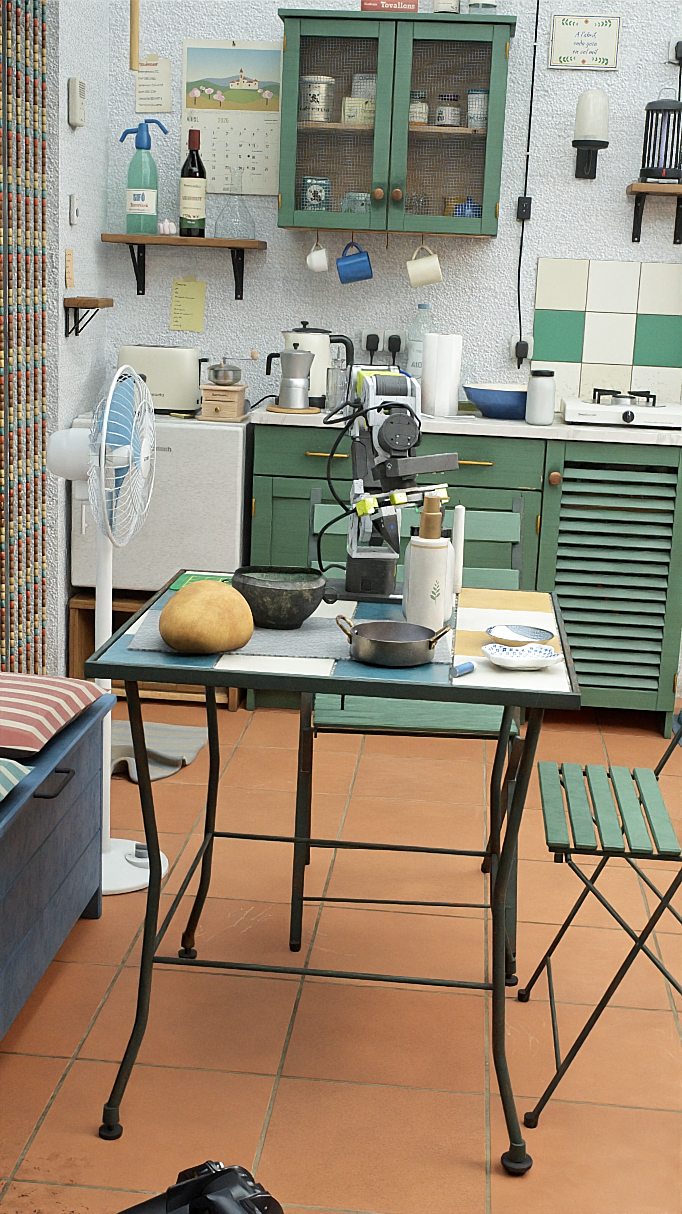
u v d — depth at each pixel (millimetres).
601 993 2691
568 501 4089
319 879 3141
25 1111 2238
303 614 2199
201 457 4141
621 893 3138
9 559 3864
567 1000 2659
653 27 4250
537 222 4391
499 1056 2136
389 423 2254
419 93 4115
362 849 3315
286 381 4121
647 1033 2555
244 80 4374
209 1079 2349
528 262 4418
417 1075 2388
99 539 2977
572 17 4255
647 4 4238
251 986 2659
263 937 2856
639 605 4139
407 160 4378
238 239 4303
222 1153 2154
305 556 4192
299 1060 2417
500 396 4152
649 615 4150
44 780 2358
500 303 4451
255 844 3316
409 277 4245
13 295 4052
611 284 4399
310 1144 2186
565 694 1952
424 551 2170
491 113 4101
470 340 4481
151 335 4564
